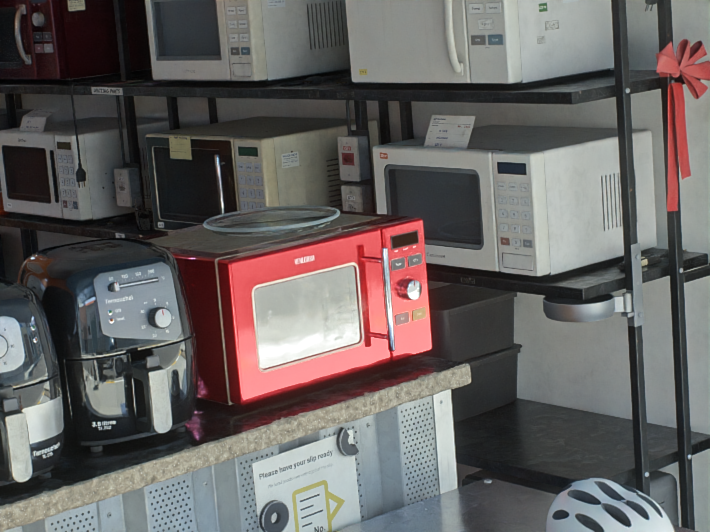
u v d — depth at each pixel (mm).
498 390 4655
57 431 2832
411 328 3412
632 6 4262
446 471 3428
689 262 4139
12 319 2762
